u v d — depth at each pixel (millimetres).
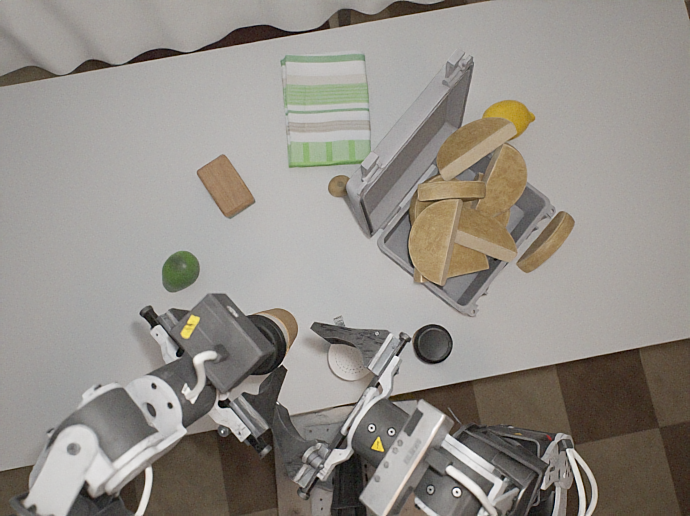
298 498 1145
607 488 1600
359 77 935
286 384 885
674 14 966
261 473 1604
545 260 857
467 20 964
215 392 411
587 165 931
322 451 437
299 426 1164
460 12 966
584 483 1602
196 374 374
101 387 335
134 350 892
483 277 848
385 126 940
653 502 1596
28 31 819
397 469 356
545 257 854
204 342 365
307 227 917
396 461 360
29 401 881
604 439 1618
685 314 900
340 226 918
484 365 889
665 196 925
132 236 915
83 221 918
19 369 888
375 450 407
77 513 330
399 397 1259
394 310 900
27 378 886
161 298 902
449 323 898
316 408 881
